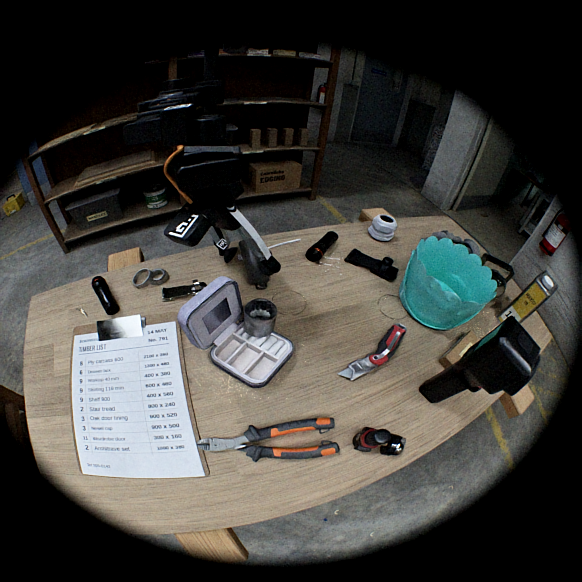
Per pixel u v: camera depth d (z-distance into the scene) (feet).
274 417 1.237
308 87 4.378
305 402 1.295
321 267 1.890
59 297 1.591
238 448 1.092
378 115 10.026
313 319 1.615
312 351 1.482
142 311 1.575
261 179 5.716
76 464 0.903
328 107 4.261
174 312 1.576
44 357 1.284
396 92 8.647
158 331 1.481
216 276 1.784
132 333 1.444
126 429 1.097
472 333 1.498
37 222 6.050
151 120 0.736
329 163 8.602
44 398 1.112
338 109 9.124
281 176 5.844
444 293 1.326
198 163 0.821
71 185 4.092
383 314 1.666
